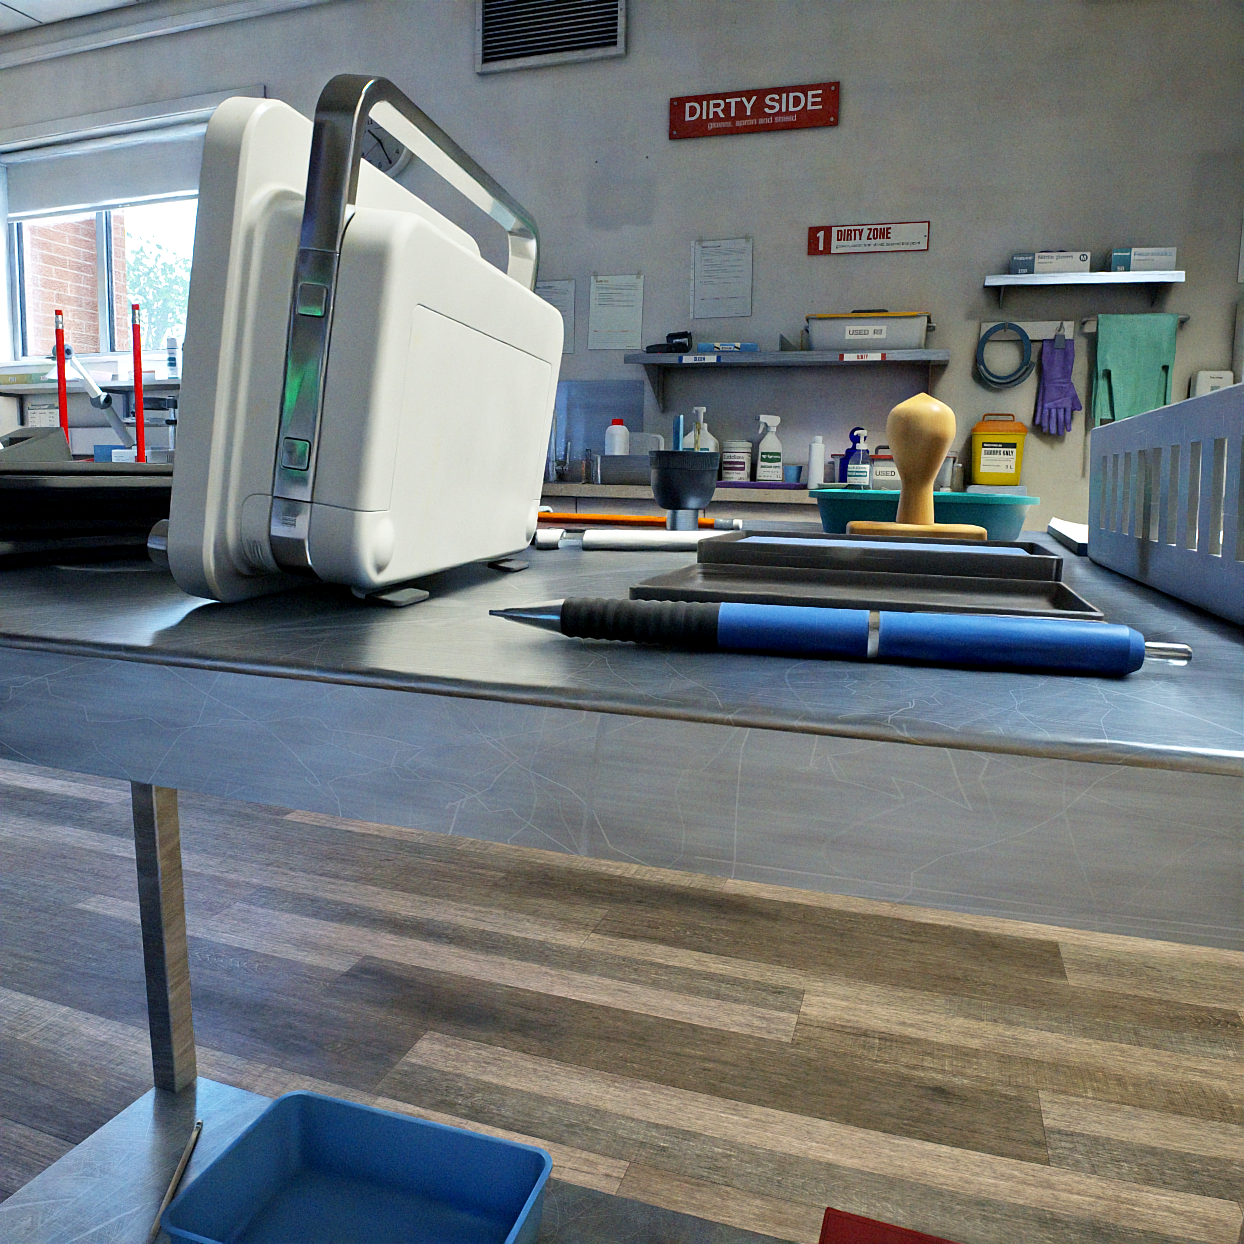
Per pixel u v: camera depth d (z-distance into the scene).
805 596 0.220
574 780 0.161
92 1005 1.603
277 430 0.227
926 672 0.177
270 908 1.997
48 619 0.215
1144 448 0.341
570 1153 1.286
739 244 3.419
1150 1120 1.360
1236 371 2.920
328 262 0.218
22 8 4.116
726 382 3.507
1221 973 1.787
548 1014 1.629
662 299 3.541
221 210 0.216
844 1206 1.194
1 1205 0.898
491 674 0.167
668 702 0.152
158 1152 0.987
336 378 0.222
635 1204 0.938
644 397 3.615
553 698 0.158
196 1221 0.830
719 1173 1.252
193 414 0.225
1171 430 0.305
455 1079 1.442
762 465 3.364
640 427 3.632
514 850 2.350
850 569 0.286
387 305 0.217
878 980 1.761
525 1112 1.369
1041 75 3.031
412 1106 1.375
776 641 0.189
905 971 1.795
